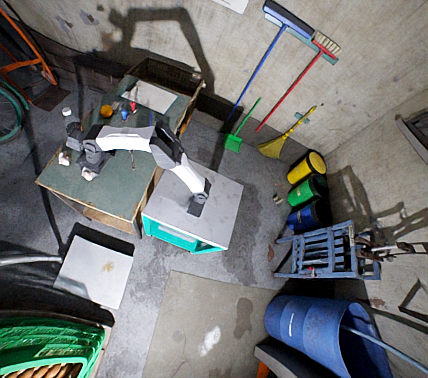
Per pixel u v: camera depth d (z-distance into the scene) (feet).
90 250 3.483
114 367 2.852
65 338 2.252
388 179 3.805
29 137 4.084
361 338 2.963
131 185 2.372
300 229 5.945
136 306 3.598
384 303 2.957
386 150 4.047
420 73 3.297
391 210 3.502
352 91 4.137
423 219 2.851
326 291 4.494
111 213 2.113
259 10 3.102
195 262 4.609
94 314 3.146
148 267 4.117
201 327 3.877
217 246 2.652
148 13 3.488
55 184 1.937
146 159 2.626
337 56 3.484
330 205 5.737
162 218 2.430
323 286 4.685
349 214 4.824
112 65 4.872
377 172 4.214
